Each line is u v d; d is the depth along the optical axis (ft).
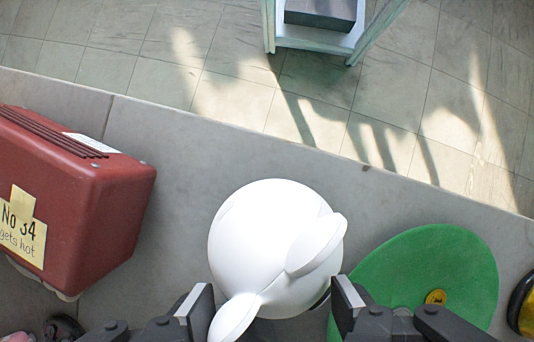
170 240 0.715
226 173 0.703
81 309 0.736
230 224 0.439
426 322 0.226
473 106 3.520
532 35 3.418
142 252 0.719
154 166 0.709
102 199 0.446
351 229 0.698
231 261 0.399
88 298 0.733
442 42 3.502
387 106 3.572
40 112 0.717
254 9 3.583
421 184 0.687
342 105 3.594
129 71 3.672
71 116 0.713
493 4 3.431
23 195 0.415
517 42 3.440
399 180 0.689
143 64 3.662
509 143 3.514
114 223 0.521
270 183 0.512
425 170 3.584
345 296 0.324
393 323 0.261
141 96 3.678
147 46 3.650
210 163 0.703
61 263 0.419
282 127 3.631
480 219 0.684
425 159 3.578
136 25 3.645
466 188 3.569
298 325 0.712
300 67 3.594
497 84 3.488
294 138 3.630
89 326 0.737
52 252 0.419
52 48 3.704
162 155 0.707
